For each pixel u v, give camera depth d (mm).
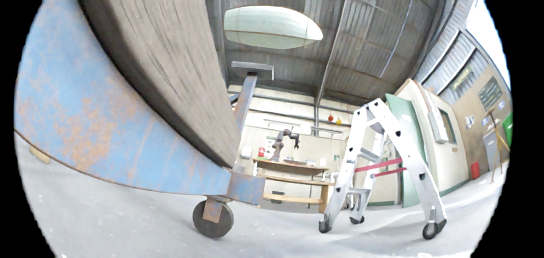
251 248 354
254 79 708
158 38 70
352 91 5655
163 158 132
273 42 3315
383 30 3302
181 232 322
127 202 314
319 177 3732
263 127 5149
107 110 60
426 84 3003
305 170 2412
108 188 302
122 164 75
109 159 62
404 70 4023
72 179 130
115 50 51
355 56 4452
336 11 3441
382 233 410
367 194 805
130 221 213
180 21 84
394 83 4657
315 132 5312
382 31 3360
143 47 60
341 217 1187
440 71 2179
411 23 2526
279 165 2336
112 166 65
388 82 4727
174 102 107
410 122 1690
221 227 384
